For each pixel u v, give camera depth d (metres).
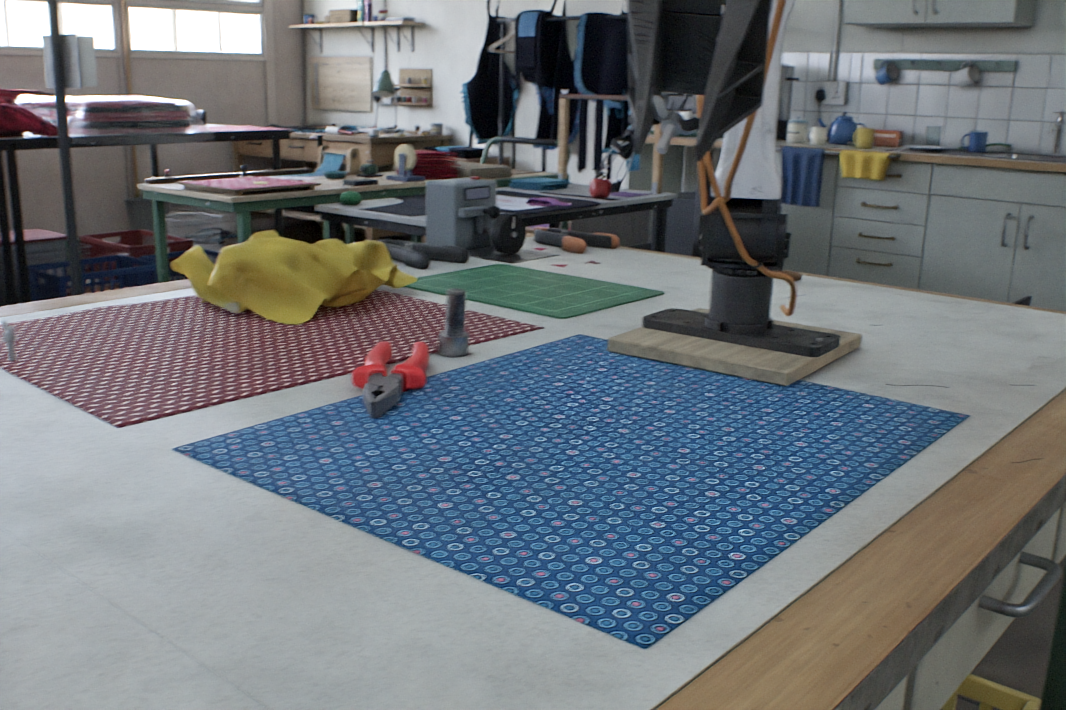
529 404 0.885
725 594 0.563
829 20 5.330
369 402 0.836
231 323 1.151
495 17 6.666
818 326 1.201
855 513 0.674
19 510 0.649
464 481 0.712
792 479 0.728
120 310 1.199
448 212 1.648
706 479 0.725
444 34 7.111
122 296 1.284
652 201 3.873
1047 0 4.643
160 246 3.665
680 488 0.708
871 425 0.848
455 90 7.142
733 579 0.578
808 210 5.004
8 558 0.584
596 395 0.914
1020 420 0.871
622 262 1.601
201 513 0.652
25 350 1.022
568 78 6.445
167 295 1.295
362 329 1.136
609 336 1.132
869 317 1.254
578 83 6.001
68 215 2.507
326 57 7.936
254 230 8.065
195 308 1.220
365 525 0.638
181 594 0.549
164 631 0.512
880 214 4.774
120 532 0.622
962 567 0.599
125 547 0.602
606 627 0.524
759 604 0.553
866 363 1.043
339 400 0.888
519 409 0.871
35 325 1.124
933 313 1.285
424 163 4.145
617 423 0.840
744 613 0.543
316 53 8.029
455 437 0.799
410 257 1.519
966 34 4.902
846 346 1.066
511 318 1.208
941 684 0.721
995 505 0.690
